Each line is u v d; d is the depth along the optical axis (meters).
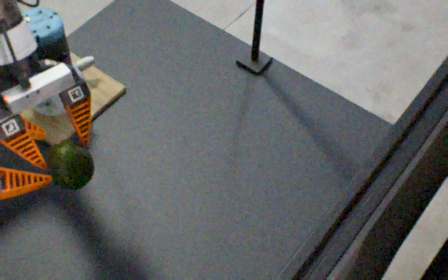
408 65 2.459
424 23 2.596
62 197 1.253
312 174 1.307
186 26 1.539
